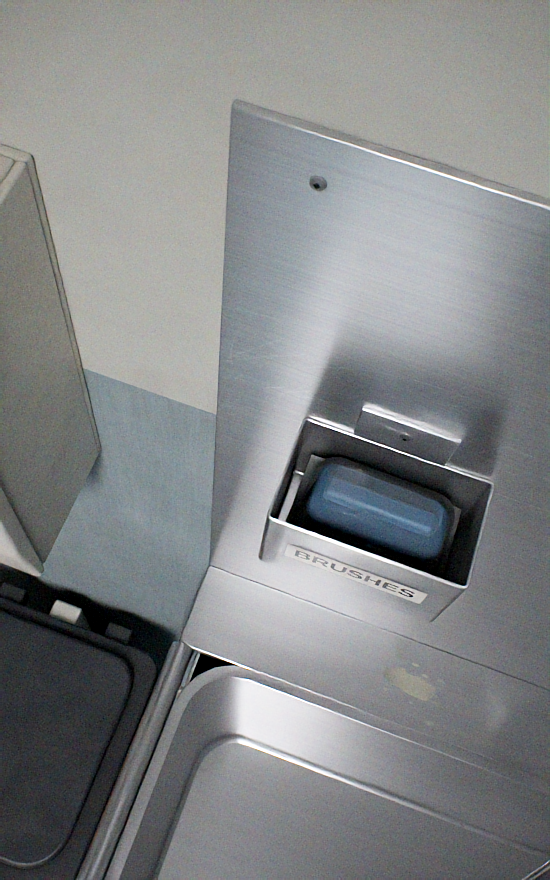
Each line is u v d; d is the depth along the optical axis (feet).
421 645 2.761
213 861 3.235
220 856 3.244
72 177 1.341
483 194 1.066
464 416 1.519
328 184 1.142
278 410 1.737
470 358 1.366
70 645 3.674
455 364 1.394
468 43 0.915
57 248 1.530
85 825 3.418
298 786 3.374
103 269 1.538
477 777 2.719
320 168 1.122
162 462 2.235
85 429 2.089
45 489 1.947
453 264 1.193
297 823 3.315
